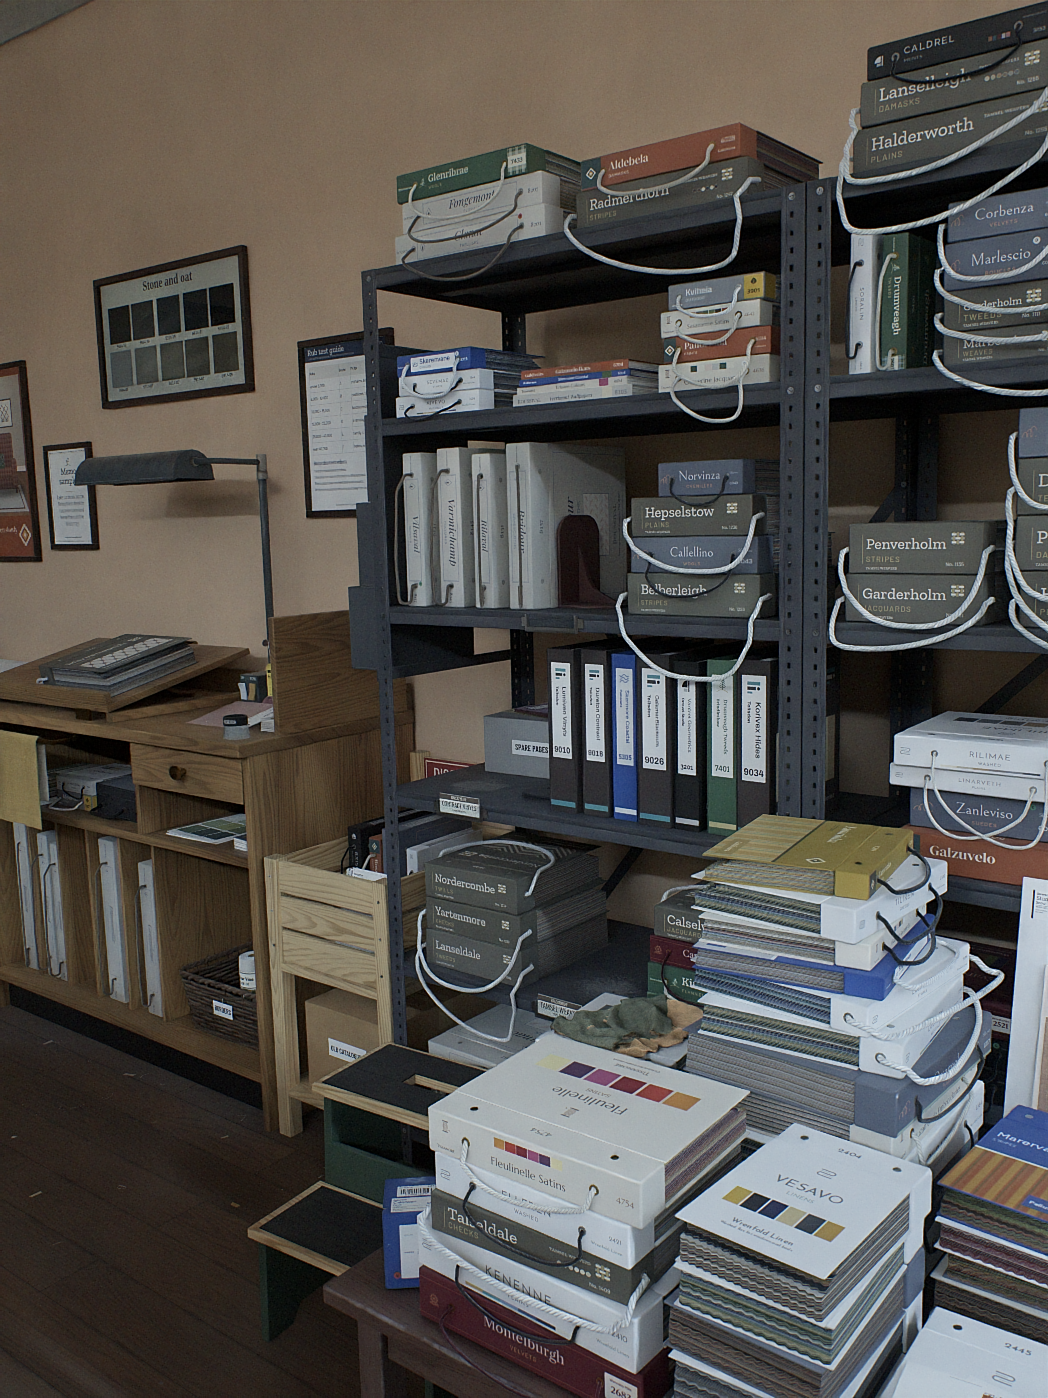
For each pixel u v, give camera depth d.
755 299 1.857
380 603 2.396
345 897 2.590
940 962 1.600
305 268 3.162
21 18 3.731
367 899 2.549
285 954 2.739
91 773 3.372
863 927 1.492
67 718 3.104
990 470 2.178
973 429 2.187
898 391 1.720
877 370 1.803
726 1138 1.438
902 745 1.805
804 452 1.821
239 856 2.806
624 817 2.158
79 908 3.435
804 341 1.795
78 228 3.736
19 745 3.112
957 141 1.653
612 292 2.508
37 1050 3.308
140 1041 3.225
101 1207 2.535
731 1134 1.448
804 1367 1.177
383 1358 1.572
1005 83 1.605
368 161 2.982
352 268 3.061
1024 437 1.643
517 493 2.168
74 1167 2.696
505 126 2.722
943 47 1.646
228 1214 2.498
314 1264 1.994
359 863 2.856
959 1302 1.376
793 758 1.892
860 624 1.799
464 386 2.226
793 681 1.875
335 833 2.926
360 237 3.031
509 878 2.320
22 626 4.230
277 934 2.734
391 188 2.949
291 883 2.694
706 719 2.051
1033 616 1.628
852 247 1.774
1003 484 2.168
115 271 3.652
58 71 3.695
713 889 1.614
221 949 3.286
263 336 3.293
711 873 1.608
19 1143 2.808
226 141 3.282
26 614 4.204
